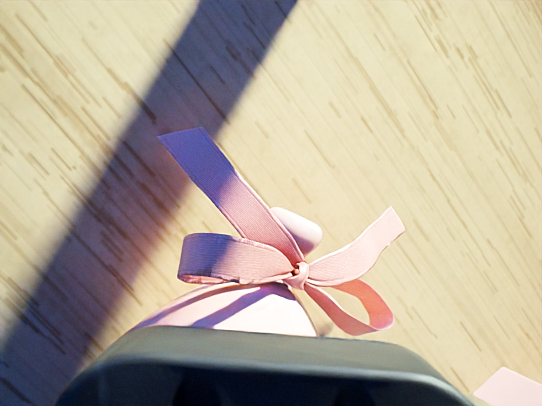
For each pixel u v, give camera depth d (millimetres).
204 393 99
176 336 113
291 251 298
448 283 376
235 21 312
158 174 310
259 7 315
